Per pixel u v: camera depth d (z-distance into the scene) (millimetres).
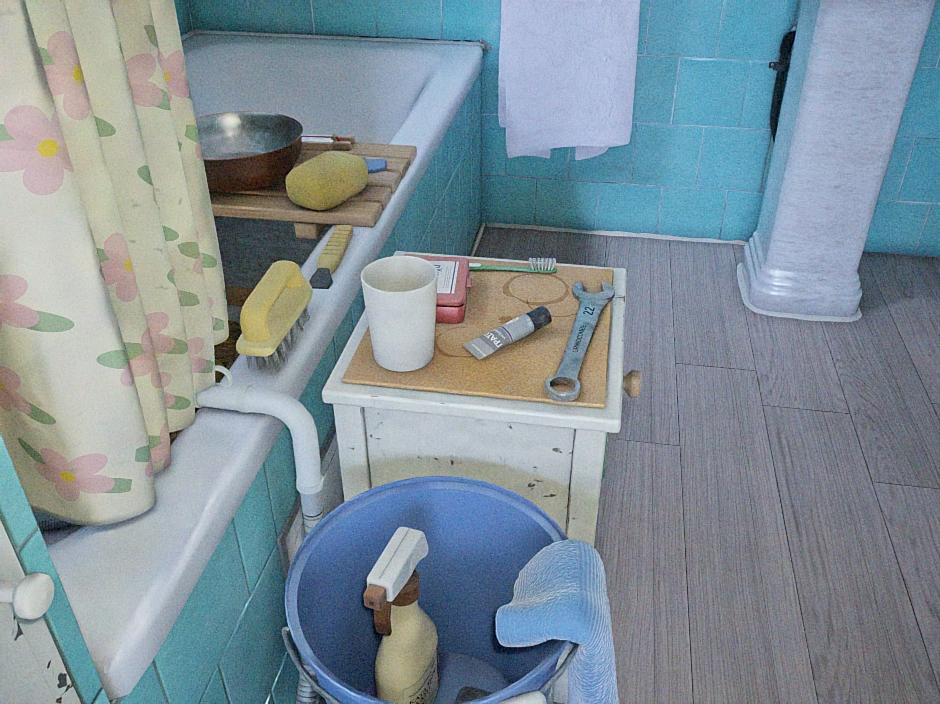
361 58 1879
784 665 1096
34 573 452
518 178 2087
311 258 1071
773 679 1079
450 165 1668
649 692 1064
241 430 786
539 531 783
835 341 1723
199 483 727
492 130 2030
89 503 558
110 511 566
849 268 1749
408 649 793
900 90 1541
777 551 1257
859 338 1732
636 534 1286
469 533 840
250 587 827
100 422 526
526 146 1919
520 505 799
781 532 1289
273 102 1877
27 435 531
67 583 638
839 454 1436
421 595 881
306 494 838
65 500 559
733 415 1524
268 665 898
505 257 2025
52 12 439
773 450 1445
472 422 831
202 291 650
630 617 1159
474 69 1797
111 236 511
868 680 1078
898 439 1469
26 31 410
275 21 1971
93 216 499
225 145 1287
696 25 1826
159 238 568
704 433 1483
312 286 1004
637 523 1304
